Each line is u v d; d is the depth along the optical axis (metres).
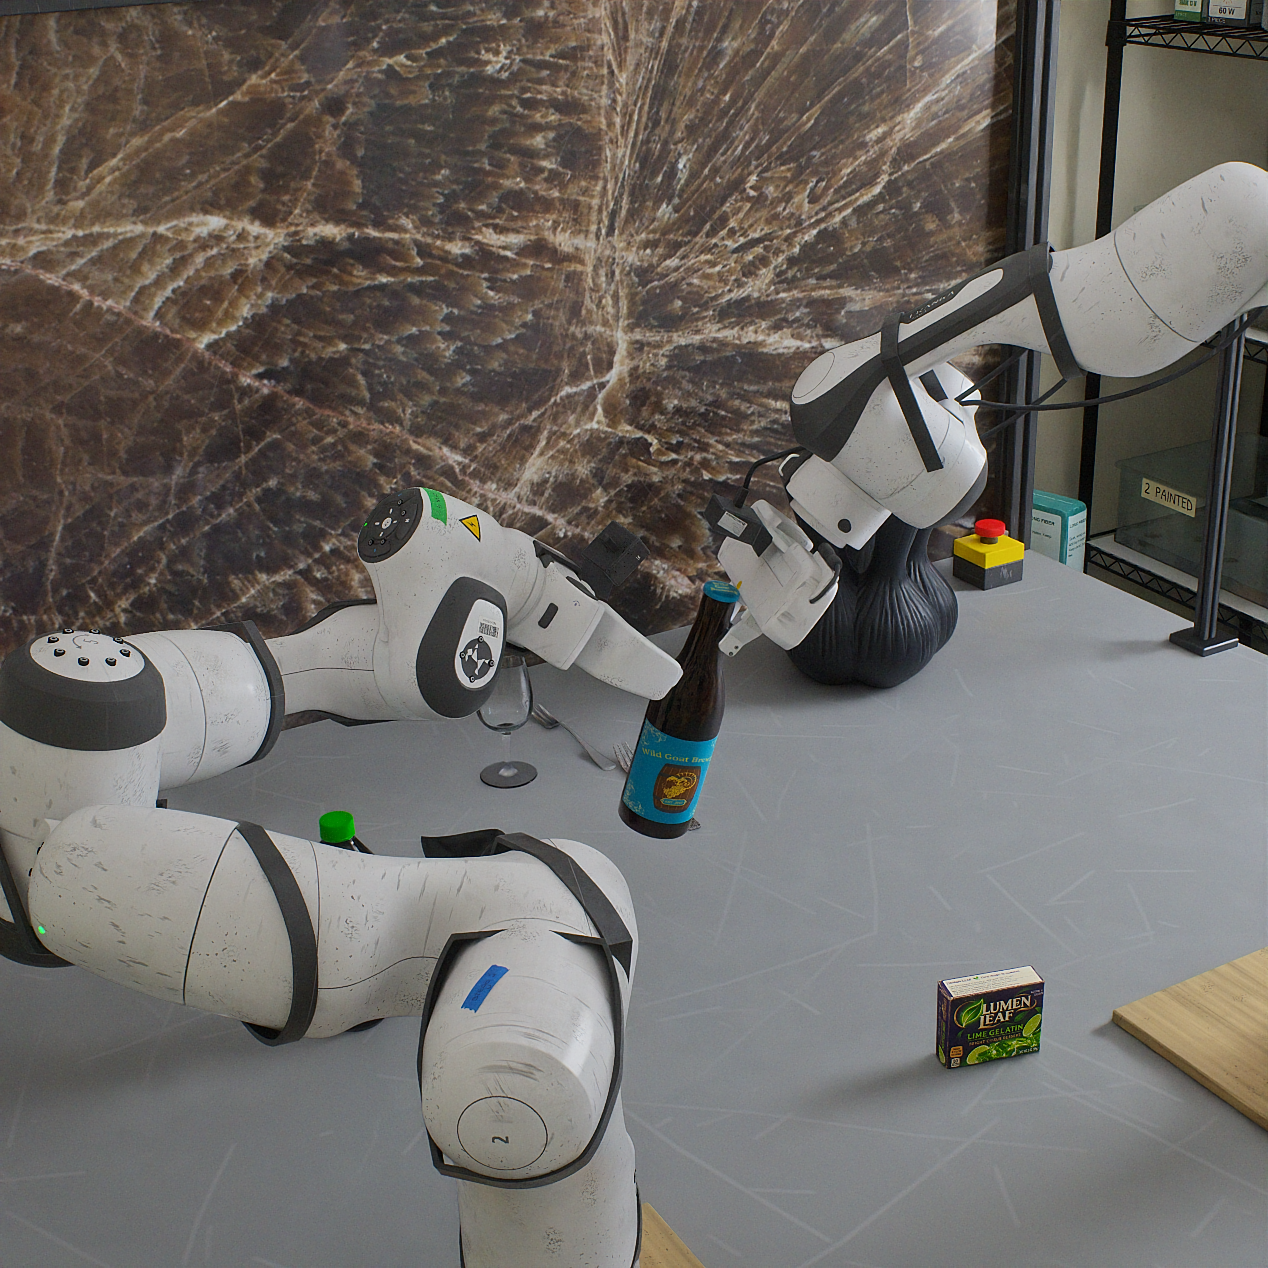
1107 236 1.460
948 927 1.810
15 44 1.843
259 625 2.182
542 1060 1.003
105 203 1.937
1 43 1.837
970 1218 1.440
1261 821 1.975
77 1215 1.475
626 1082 1.606
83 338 1.971
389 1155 1.529
